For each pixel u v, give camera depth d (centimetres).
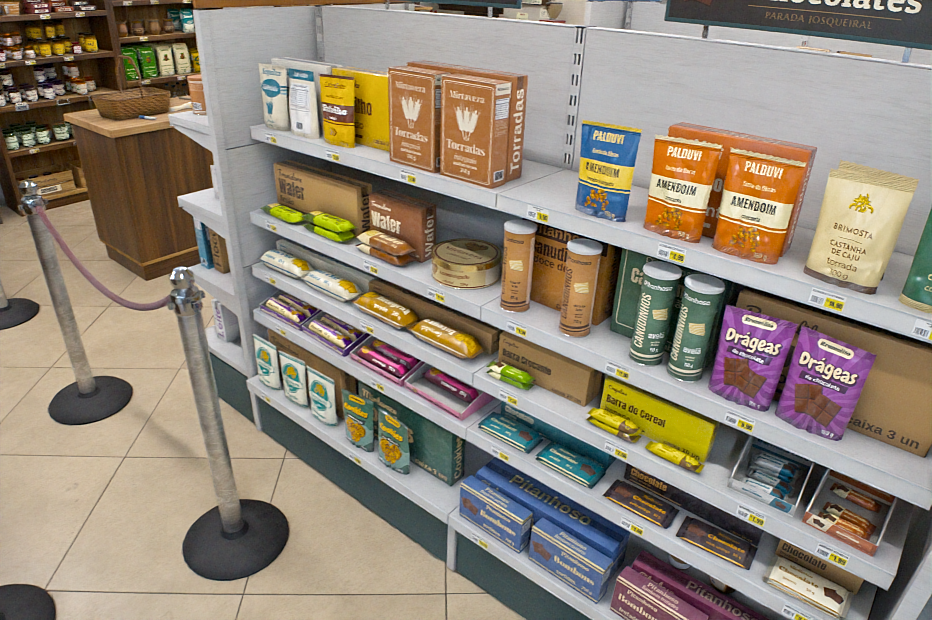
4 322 310.8
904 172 119.5
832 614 122.2
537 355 157.9
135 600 179.8
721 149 119.4
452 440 181.9
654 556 153.1
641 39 143.5
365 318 189.6
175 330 315.5
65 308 238.9
